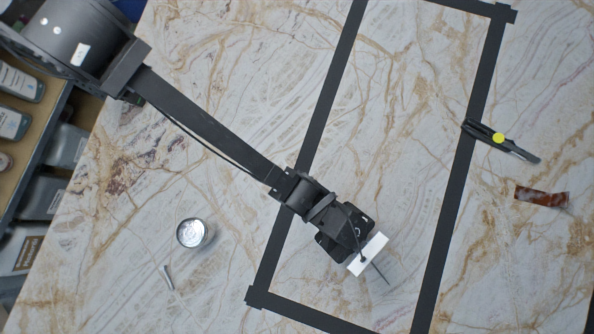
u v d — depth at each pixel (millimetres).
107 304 805
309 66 867
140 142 858
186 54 887
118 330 796
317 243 803
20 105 1313
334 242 721
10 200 1267
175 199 834
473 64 849
